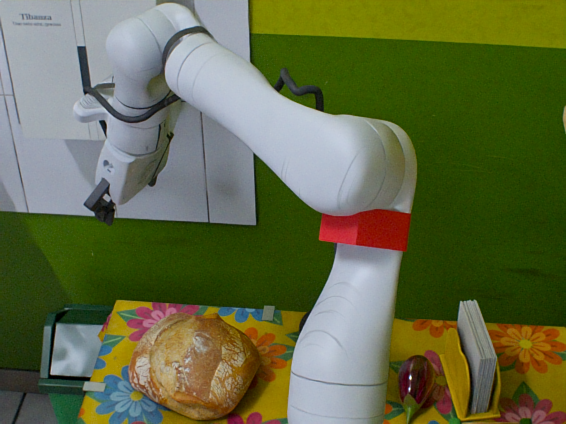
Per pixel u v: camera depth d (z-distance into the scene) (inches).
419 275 85.36
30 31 68.04
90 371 81.39
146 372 59.46
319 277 86.61
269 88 37.47
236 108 37.97
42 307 92.42
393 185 35.45
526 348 63.94
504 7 69.15
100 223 85.24
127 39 41.71
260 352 63.96
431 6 69.71
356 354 35.46
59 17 67.14
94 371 62.73
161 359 59.12
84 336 82.55
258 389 61.50
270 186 80.99
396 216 36.32
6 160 81.61
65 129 72.98
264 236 84.34
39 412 98.13
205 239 85.19
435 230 82.14
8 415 97.79
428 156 77.64
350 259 37.18
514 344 64.24
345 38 71.95
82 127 72.72
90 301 91.26
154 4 65.88
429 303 87.27
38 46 68.74
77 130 72.93
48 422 97.13
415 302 87.35
